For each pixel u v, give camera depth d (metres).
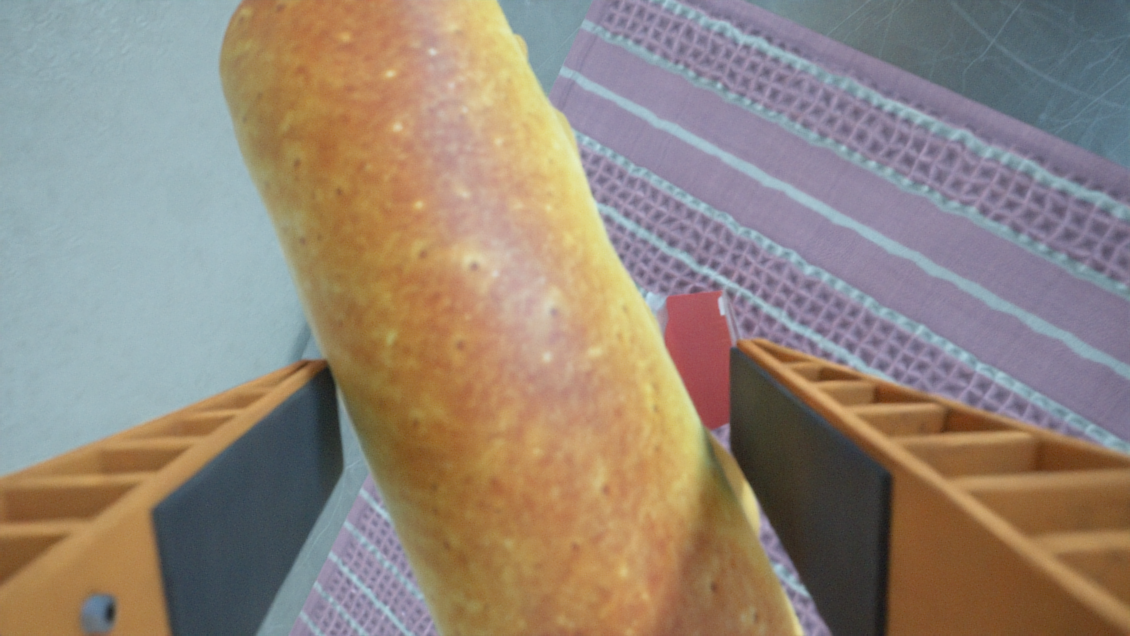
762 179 0.333
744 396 0.114
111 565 0.061
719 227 0.342
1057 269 0.284
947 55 0.301
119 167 0.335
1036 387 0.288
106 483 0.071
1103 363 0.278
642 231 0.360
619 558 0.097
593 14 0.368
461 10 0.119
